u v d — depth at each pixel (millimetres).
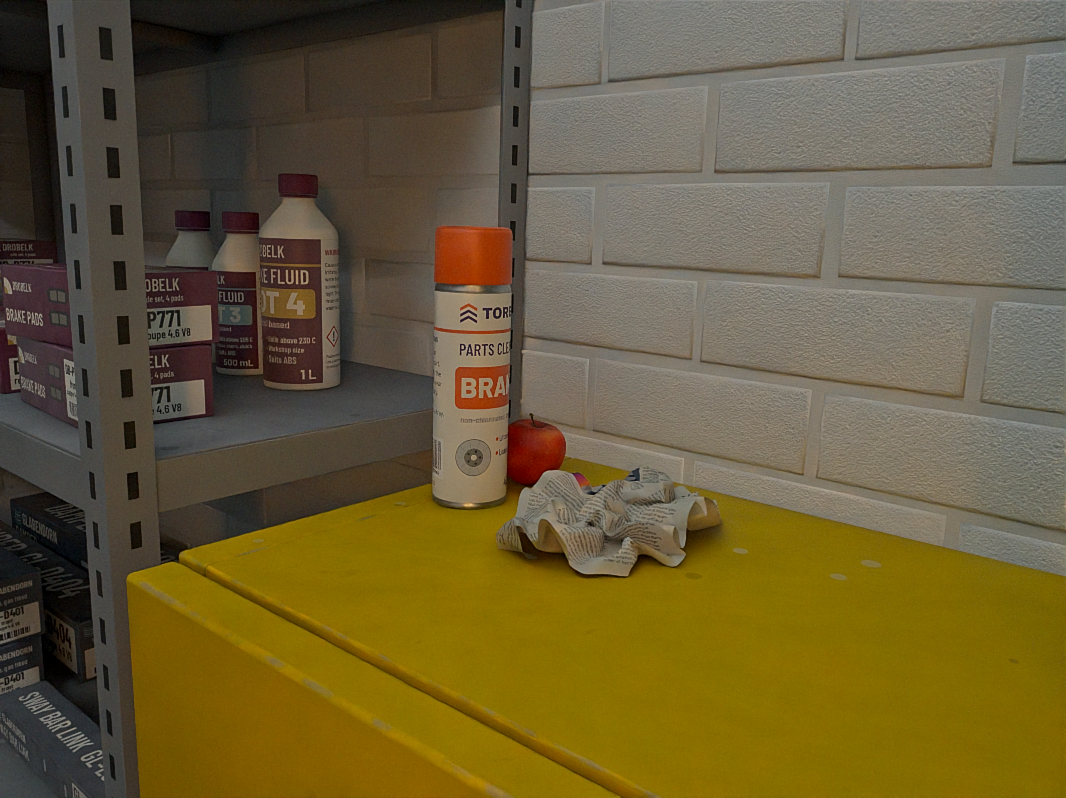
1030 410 639
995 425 652
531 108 898
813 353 737
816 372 737
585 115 856
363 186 1089
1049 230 614
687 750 402
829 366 729
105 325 600
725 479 808
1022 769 396
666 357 835
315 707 458
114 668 647
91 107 572
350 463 788
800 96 716
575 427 919
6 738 1023
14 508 1623
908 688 464
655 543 634
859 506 728
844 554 658
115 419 615
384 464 1130
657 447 855
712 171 779
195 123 1319
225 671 516
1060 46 598
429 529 683
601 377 885
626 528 645
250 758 510
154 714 588
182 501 667
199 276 771
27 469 716
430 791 403
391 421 818
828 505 746
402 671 470
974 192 642
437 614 534
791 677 472
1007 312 638
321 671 470
